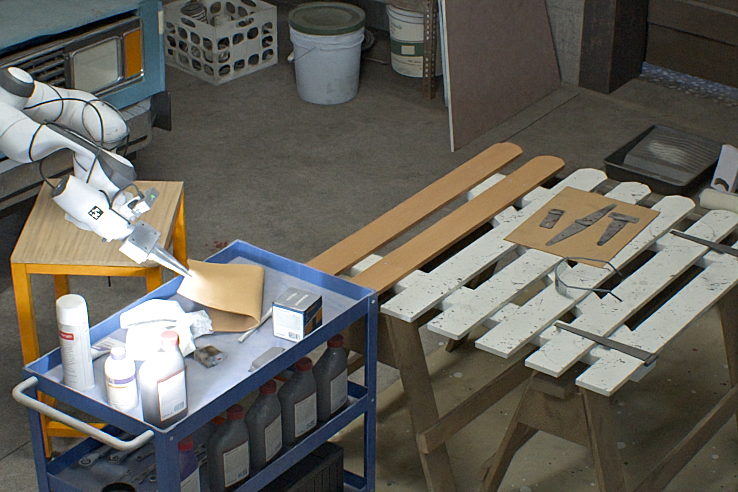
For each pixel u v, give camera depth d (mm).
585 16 7045
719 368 5450
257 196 6403
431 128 6887
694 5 7056
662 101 7115
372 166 6609
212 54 7157
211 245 6097
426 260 4616
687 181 5284
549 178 5026
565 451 5081
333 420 4303
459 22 6662
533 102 7085
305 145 6756
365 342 4352
